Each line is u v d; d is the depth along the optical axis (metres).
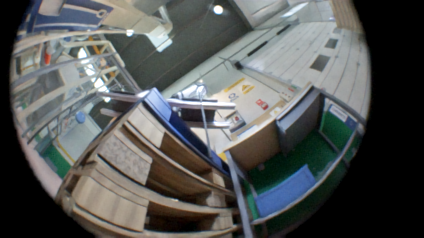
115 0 1.334
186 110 0.618
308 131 0.556
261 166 0.760
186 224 0.489
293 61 1.543
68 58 1.721
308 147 0.527
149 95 0.457
